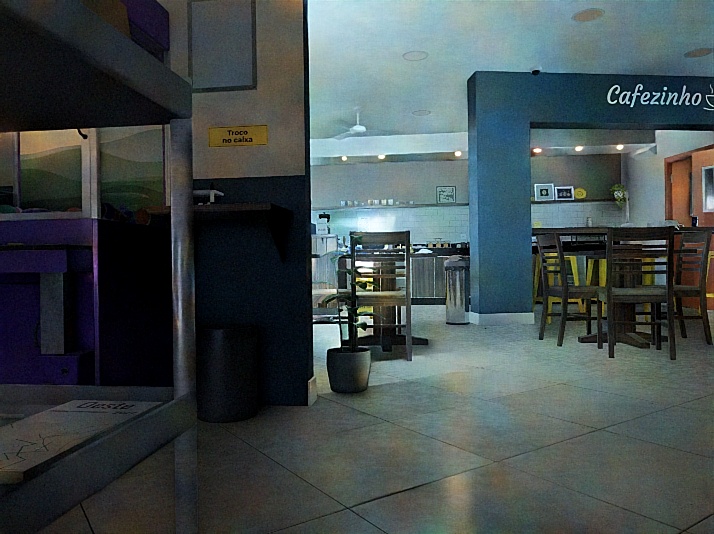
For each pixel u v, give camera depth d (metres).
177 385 0.633
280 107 2.649
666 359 3.734
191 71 2.708
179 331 0.632
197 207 2.312
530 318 6.009
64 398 0.675
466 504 1.537
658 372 3.306
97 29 0.460
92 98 0.552
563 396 2.752
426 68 5.872
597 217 9.162
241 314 2.676
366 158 9.242
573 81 6.083
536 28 4.907
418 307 8.479
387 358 3.935
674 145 7.965
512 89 6.005
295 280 2.640
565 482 1.681
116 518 1.482
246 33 2.660
